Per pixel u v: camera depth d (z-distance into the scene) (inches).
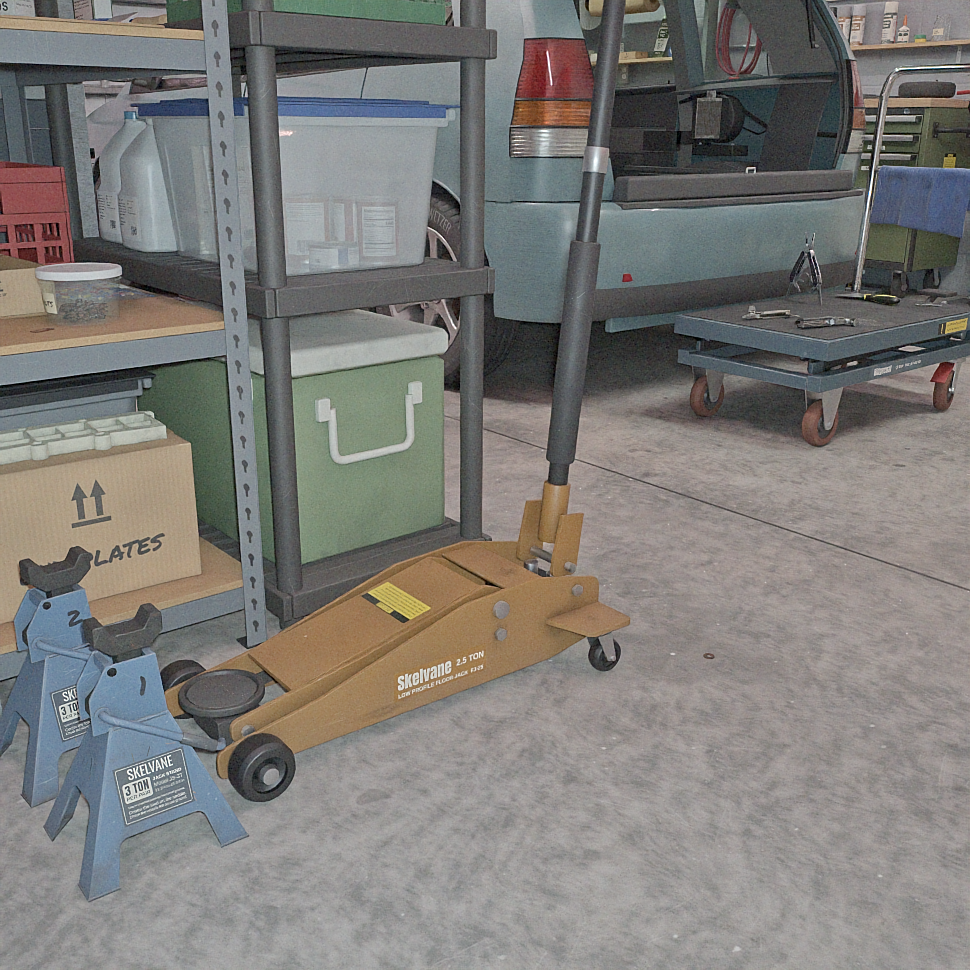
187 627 70.53
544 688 63.21
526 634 63.13
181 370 78.76
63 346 55.68
